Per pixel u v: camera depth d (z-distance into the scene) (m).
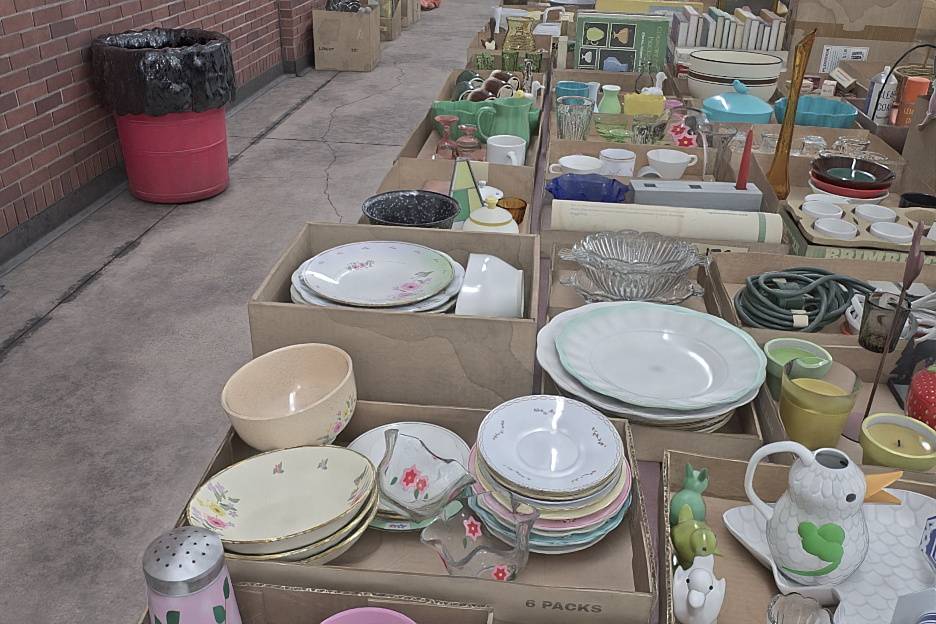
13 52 3.193
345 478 0.845
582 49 2.664
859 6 2.791
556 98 2.299
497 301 1.027
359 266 1.135
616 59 2.665
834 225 1.464
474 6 9.960
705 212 1.457
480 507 0.843
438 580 0.734
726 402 0.950
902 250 1.389
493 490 0.831
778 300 1.261
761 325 1.272
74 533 1.956
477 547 0.849
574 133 2.210
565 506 0.804
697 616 0.731
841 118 2.142
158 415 2.389
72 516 2.007
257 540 0.734
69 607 1.759
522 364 0.979
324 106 5.557
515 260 1.198
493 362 0.982
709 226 1.444
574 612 0.739
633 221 1.456
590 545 0.828
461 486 0.874
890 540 0.847
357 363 1.000
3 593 1.786
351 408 0.892
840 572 0.769
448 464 0.898
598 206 1.472
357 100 5.723
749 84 2.377
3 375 2.553
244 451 0.957
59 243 3.456
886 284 1.343
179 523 0.784
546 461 0.847
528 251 1.190
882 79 2.167
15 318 2.876
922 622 0.663
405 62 6.908
